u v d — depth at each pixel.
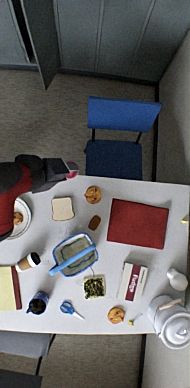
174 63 1.459
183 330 0.801
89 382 1.621
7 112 1.704
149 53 1.468
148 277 1.018
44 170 0.598
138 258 1.018
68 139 1.760
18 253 0.942
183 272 1.045
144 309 1.003
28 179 0.514
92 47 1.445
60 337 1.623
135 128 1.185
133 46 1.411
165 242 1.044
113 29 1.268
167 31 1.244
